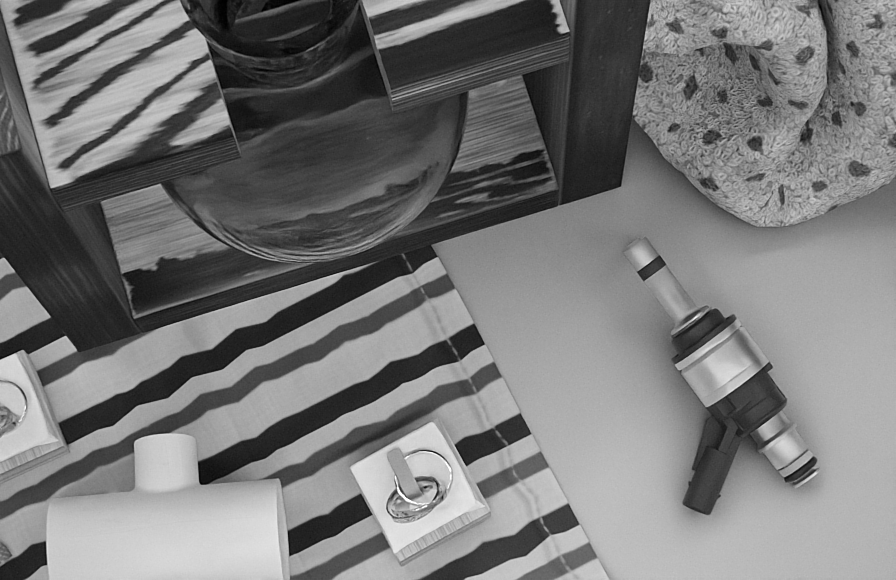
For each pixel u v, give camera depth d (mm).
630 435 639
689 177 643
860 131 628
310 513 635
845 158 633
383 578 631
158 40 525
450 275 651
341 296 649
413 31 523
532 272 650
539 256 651
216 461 639
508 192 636
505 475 636
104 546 604
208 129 519
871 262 648
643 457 637
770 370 642
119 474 639
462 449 638
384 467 625
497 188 636
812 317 645
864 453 636
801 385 641
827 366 642
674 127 642
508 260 651
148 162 519
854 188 637
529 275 650
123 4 527
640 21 528
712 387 623
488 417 640
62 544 604
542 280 649
